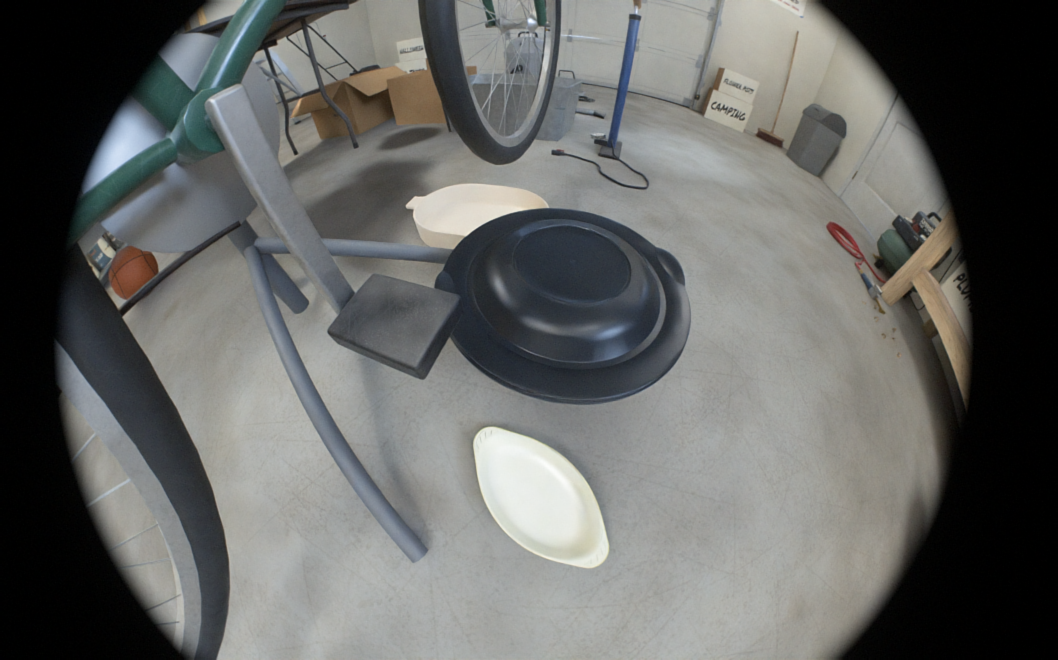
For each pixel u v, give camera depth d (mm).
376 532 296
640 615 234
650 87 2015
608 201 713
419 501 323
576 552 273
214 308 518
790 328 476
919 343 446
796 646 142
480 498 328
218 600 113
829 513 258
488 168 828
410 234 626
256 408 381
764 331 471
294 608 217
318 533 286
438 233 531
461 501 325
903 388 359
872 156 757
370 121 1251
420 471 345
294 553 264
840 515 249
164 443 96
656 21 1418
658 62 1764
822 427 346
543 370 265
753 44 1174
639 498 322
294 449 349
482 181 773
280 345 291
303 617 212
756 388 402
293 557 260
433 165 861
